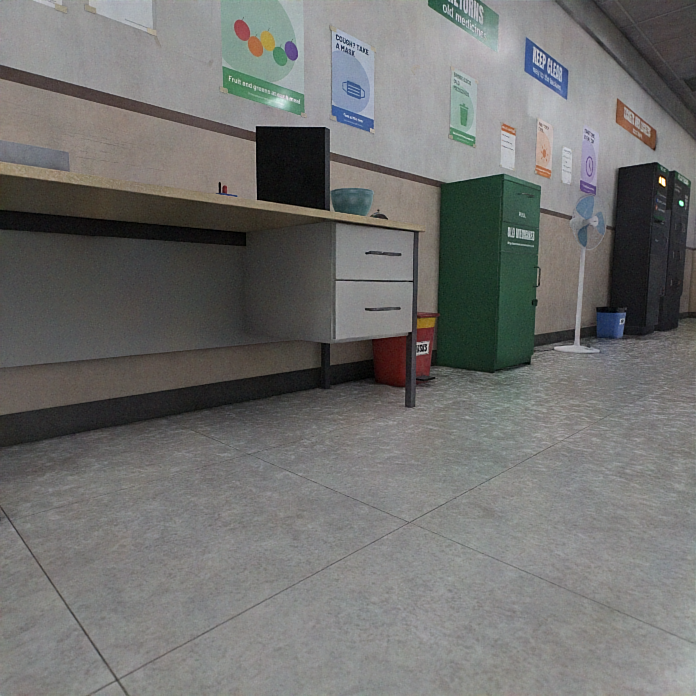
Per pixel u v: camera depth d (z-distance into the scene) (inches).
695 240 316.26
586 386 98.05
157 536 38.79
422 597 31.26
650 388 96.29
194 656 26.23
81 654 26.34
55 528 40.02
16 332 59.52
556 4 154.39
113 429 67.71
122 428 68.20
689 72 232.45
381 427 69.04
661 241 207.09
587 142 180.76
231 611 29.88
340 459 56.21
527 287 119.66
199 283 75.86
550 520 41.65
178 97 72.04
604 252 202.93
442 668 25.46
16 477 50.64
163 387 74.06
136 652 26.51
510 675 25.01
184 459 56.06
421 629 28.35
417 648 26.86
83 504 44.42
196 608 30.15
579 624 28.81
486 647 26.95
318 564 34.96
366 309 69.93
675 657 26.26
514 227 112.58
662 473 52.26
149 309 70.72
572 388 96.07
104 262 65.92
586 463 55.16
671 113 252.03
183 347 74.87
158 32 69.27
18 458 56.21
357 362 103.40
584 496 46.45
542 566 34.79
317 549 36.96
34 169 40.00
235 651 26.60
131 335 69.22
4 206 54.11
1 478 50.36
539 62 149.52
